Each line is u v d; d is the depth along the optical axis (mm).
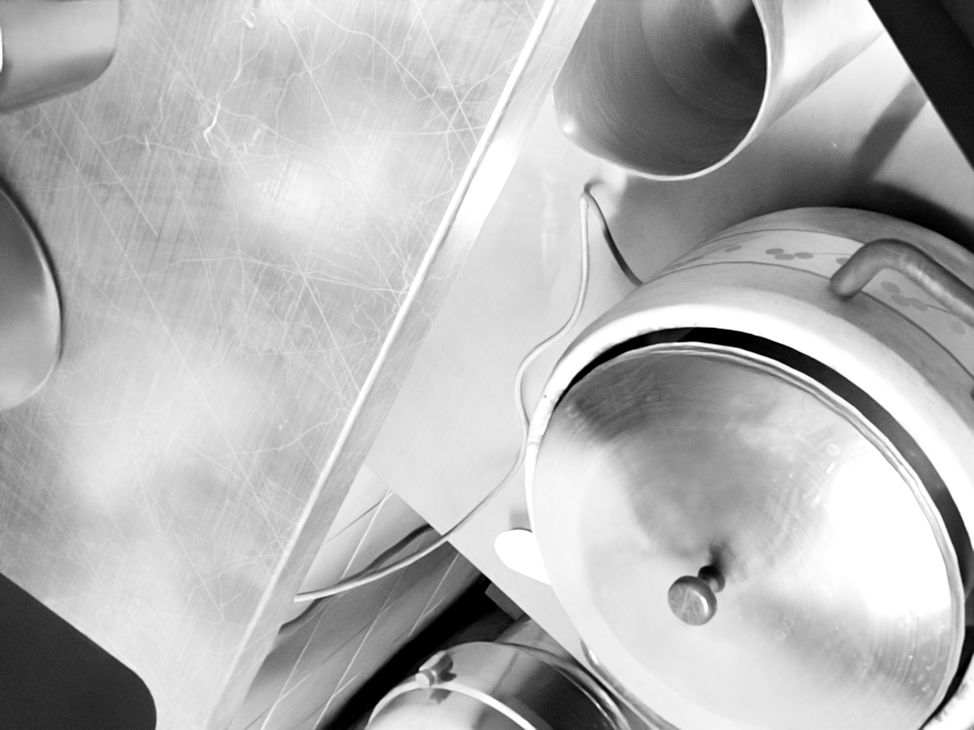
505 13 314
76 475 472
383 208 355
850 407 759
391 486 1273
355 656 2061
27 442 479
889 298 802
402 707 1461
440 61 328
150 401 436
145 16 374
